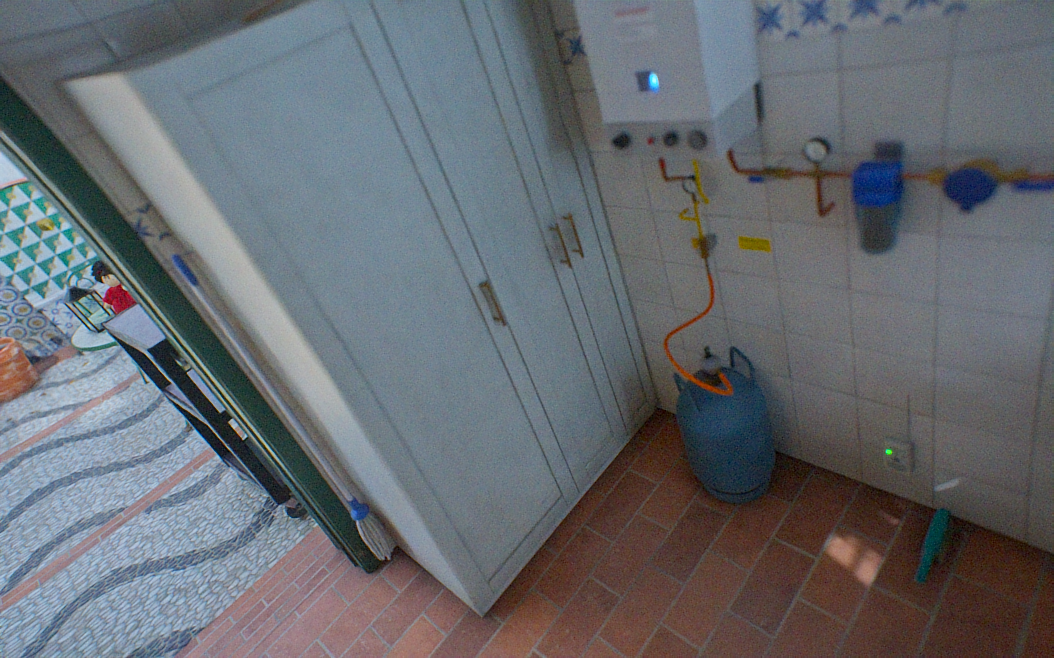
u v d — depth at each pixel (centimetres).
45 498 381.8
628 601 213.0
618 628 207.0
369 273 165.5
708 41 140.5
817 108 153.7
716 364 205.3
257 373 198.2
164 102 127.0
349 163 156.0
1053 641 174.8
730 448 209.5
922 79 136.3
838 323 187.0
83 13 163.9
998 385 166.7
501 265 195.8
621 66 156.5
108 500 359.5
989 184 129.5
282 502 289.2
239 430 374.0
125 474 375.2
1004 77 128.2
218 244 155.2
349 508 244.6
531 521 232.2
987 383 168.2
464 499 206.2
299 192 149.0
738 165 177.3
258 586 271.9
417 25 161.5
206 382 220.2
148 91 125.0
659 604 208.9
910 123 142.5
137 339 250.5
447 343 188.1
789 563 206.4
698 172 176.7
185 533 315.3
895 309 172.1
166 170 144.9
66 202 170.3
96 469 389.8
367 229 162.7
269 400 213.9
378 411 175.2
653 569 219.2
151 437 399.6
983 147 136.7
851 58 142.5
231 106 135.8
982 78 130.2
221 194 136.9
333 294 159.8
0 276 535.6
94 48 166.0
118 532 333.5
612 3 148.1
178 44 156.0
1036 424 167.1
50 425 456.0
